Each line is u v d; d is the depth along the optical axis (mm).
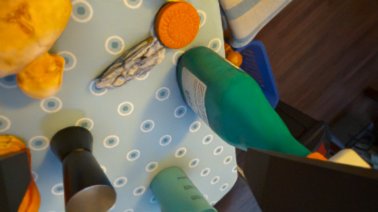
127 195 375
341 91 2444
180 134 360
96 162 249
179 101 326
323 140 1618
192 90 275
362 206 51
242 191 2562
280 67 1808
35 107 243
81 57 239
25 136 253
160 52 255
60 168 293
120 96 281
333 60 2089
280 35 1636
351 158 166
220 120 249
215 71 253
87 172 228
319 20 1741
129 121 305
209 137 395
